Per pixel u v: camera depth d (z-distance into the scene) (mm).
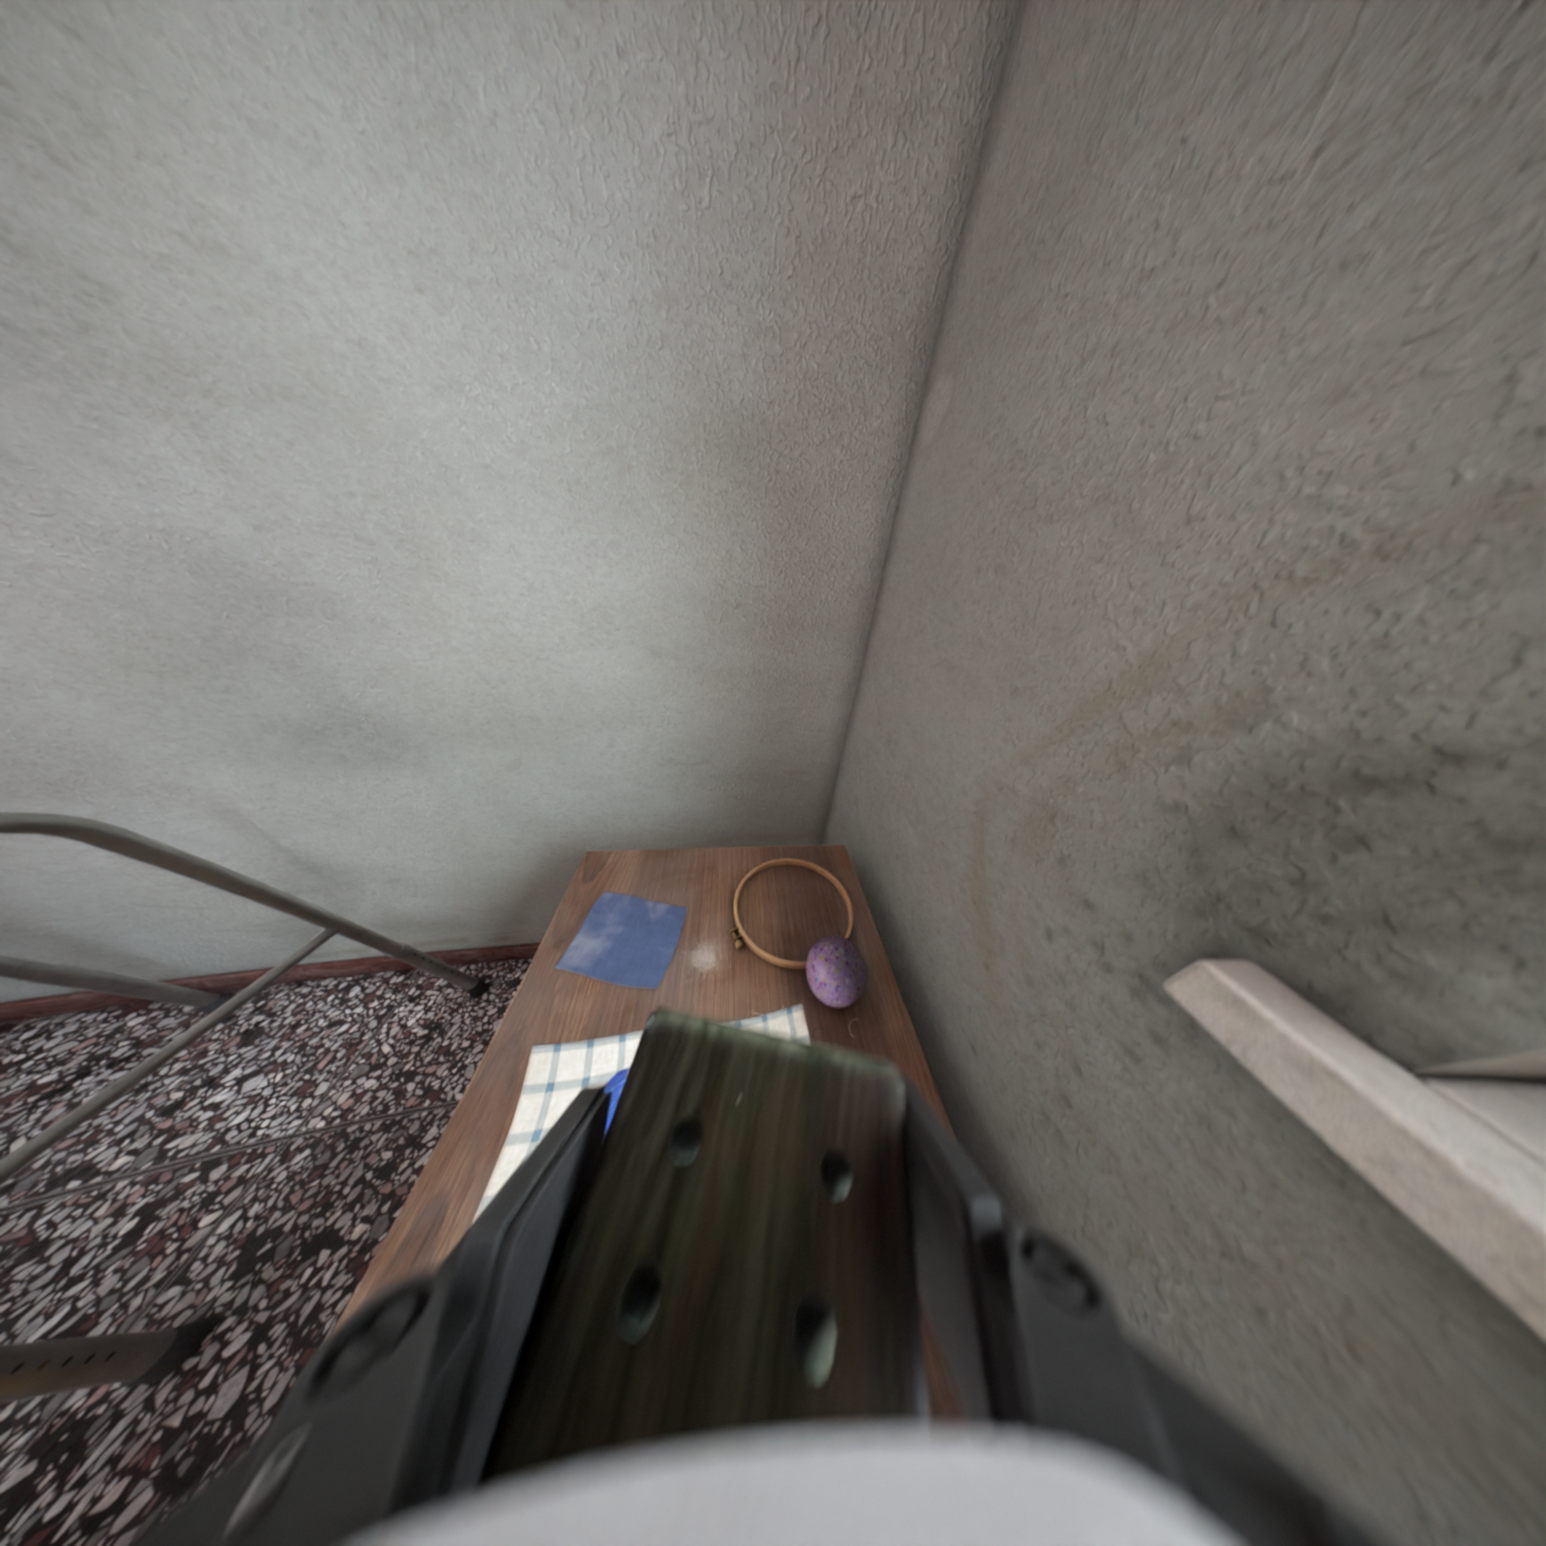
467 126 365
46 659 569
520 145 370
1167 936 211
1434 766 142
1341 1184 165
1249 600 182
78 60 355
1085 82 294
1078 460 268
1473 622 138
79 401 441
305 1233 721
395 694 631
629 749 744
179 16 346
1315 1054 149
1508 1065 144
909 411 491
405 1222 266
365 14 344
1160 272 231
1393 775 148
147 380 433
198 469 468
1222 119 216
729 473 505
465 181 377
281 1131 820
